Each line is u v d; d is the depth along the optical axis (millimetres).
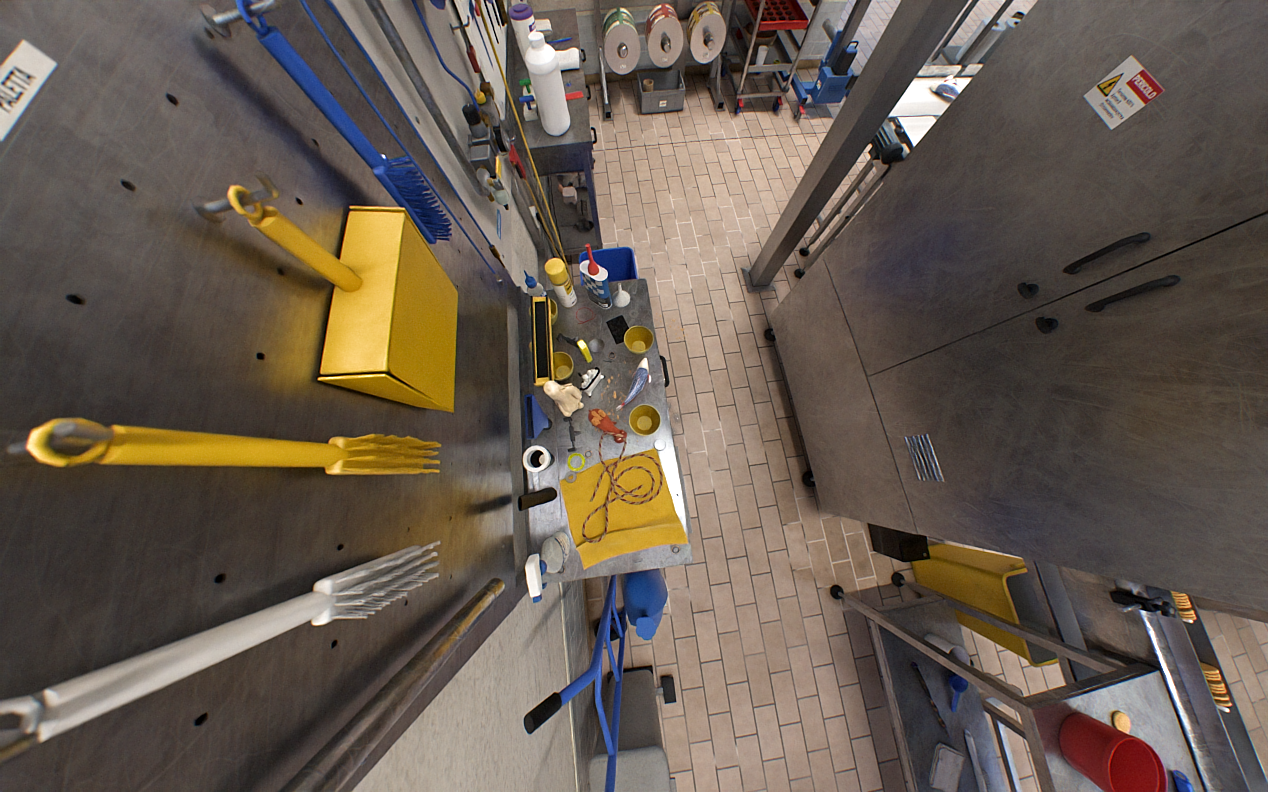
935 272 812
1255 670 1397
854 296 1126
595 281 902
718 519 1663
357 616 244
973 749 1107
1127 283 476
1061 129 522
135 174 184
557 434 934
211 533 206
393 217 371
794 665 1470
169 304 198
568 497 879
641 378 910
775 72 2463
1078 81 488
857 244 1073
